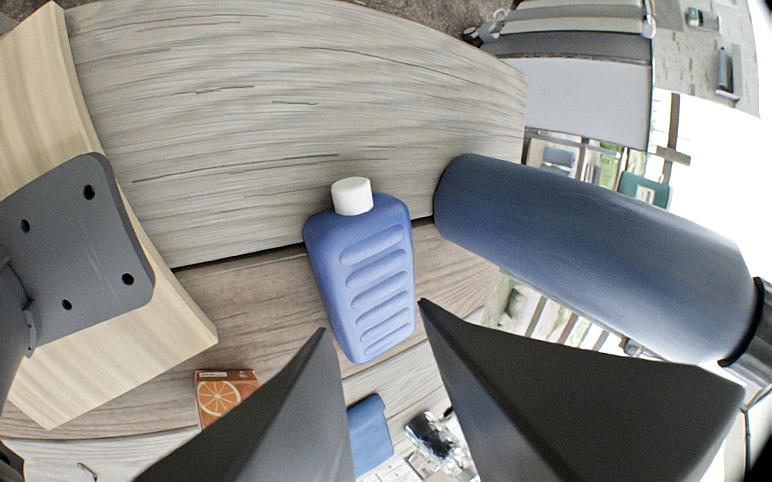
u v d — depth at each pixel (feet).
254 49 0.340
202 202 0.380
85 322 0.240
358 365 0.729
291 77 0.389
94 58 0.204
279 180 0.441
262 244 0.461
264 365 0.548
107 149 0.266
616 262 0.298
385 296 0.530
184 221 0.371
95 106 0.233
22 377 0.165
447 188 0.608
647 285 0.248
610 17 1.525
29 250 0.168
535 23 2.295
